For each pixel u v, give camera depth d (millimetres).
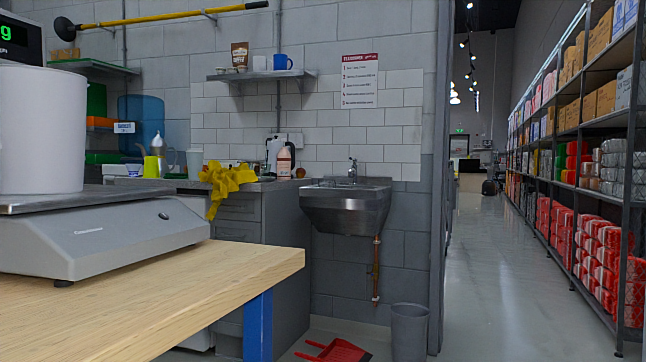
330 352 2157
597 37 2907
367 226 2047
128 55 2887
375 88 2257
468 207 8935
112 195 667
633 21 2212
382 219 2181
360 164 2312
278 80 2457
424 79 2163
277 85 2460
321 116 2384
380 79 2247
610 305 2468
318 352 2162
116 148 2973
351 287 2371
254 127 2550
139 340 394
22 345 367
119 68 2671
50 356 347
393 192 2253
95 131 2886
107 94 2976
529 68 11748
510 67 19121
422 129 2179
